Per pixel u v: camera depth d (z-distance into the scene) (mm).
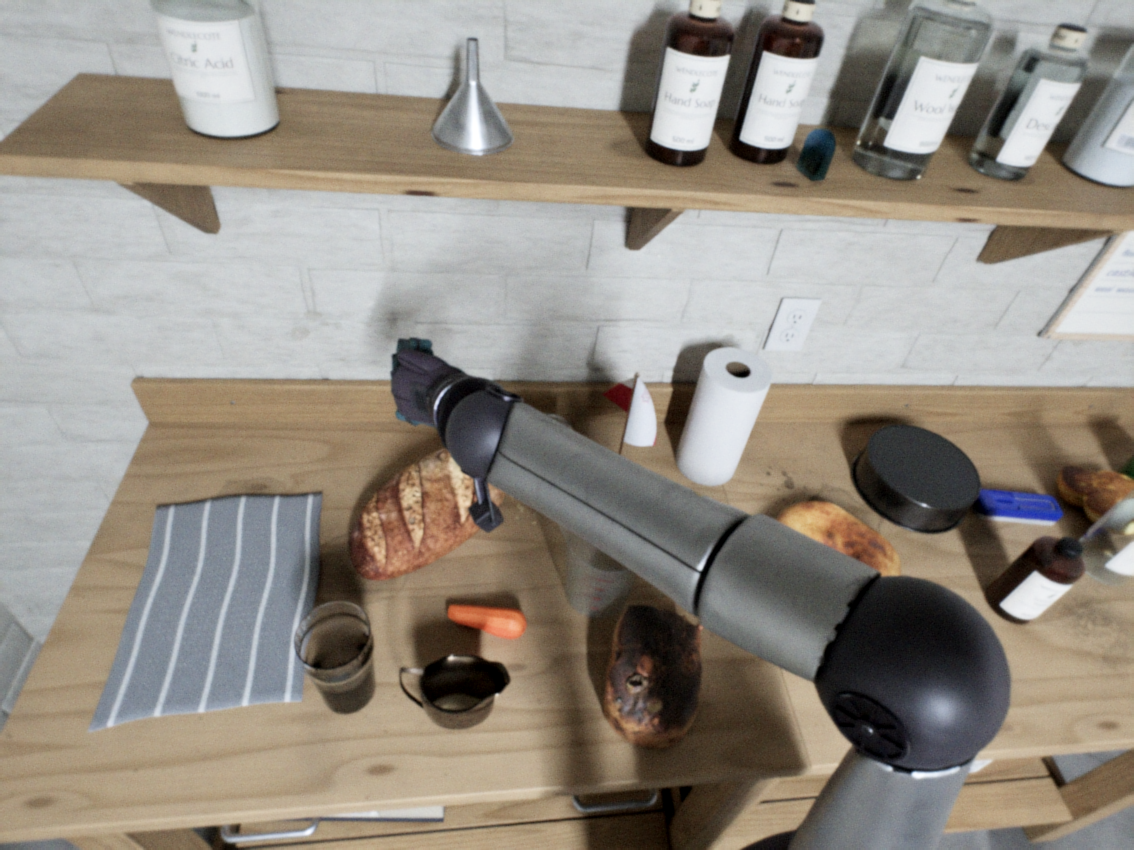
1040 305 1237
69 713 844
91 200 919
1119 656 1065
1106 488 1260
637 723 845
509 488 529
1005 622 1087
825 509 1160
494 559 1066
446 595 1013
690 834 1293
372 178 709
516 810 1437
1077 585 1154
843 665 354
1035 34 895
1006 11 869
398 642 954
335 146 742
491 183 726
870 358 1288
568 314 1140
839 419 1372
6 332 1053
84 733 830
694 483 1222
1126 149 864
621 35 842
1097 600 1137
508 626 950
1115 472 1364
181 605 954
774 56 747
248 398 1168
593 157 793
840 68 899
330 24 801
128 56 802
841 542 1132
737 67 885
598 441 1269
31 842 1460
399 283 1061
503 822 1420
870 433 1366
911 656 336
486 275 1069
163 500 1076
